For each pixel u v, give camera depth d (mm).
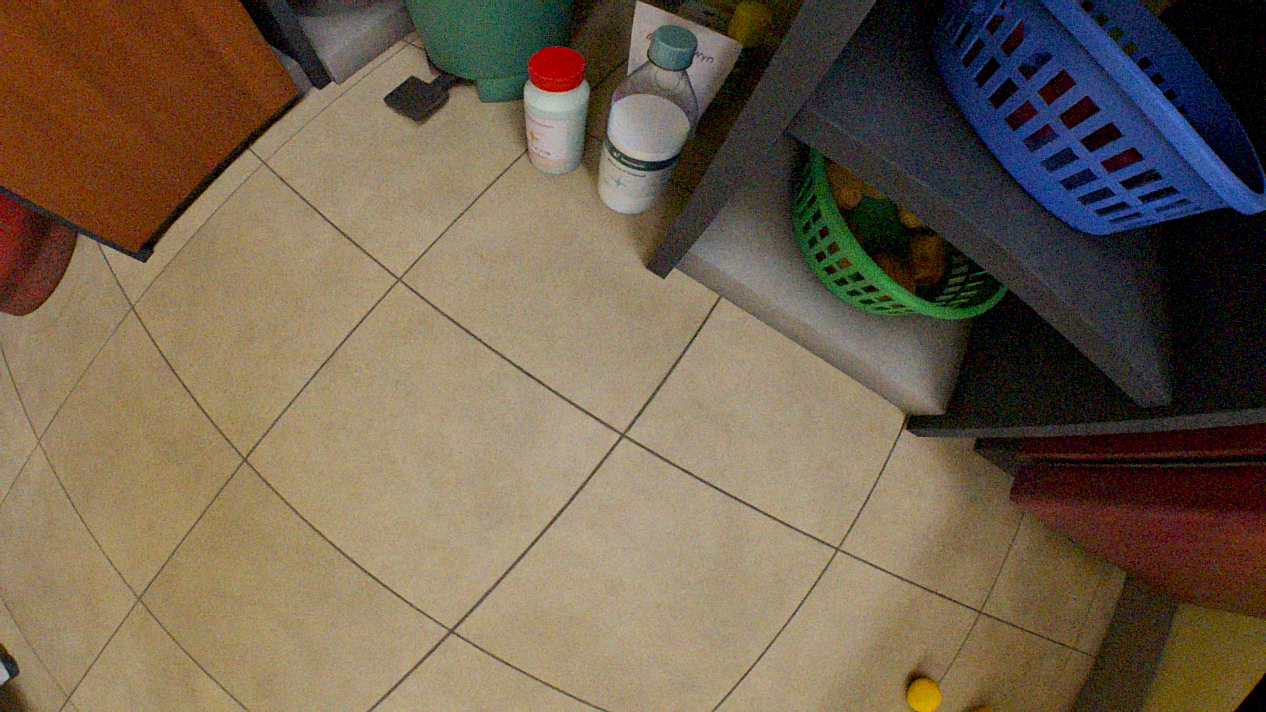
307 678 262
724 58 425
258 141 541
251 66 437
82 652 203
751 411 429
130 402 371
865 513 377
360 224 495
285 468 370
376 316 451
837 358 429
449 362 436
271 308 444
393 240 490
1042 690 227
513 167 538
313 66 541
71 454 324
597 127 571
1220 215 148
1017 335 334
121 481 326
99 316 410
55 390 355
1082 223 177
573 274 485
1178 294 168
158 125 366
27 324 384
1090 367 225
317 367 421
